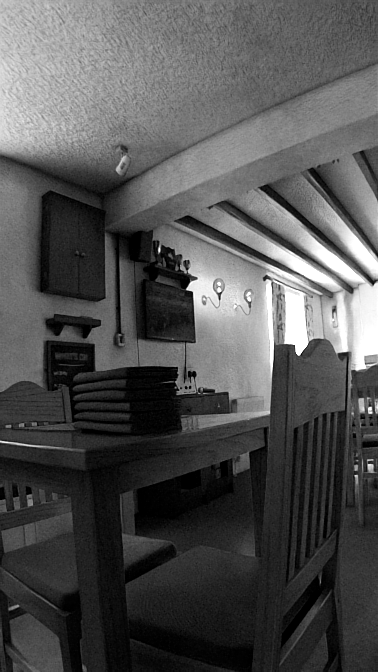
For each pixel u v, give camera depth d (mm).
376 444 2492
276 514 553
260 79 2160
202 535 2650
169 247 3919
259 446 1011
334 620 794
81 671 767
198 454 798
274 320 5707
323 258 5584
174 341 3966
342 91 2143
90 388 830
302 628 672
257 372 5335
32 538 2022
